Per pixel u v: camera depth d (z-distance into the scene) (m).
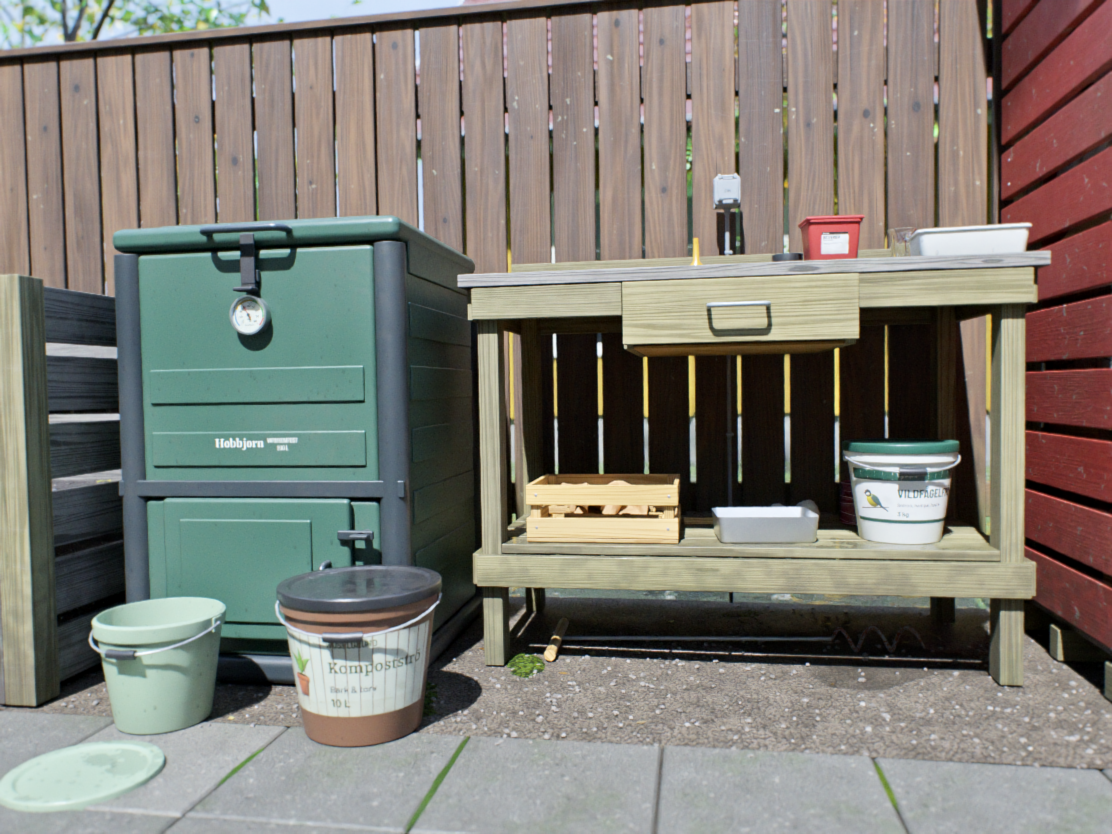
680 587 1.868
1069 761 1.431
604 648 2.100
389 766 1.454
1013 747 1.491
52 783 1.398
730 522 1.909
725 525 1.911
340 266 1.802
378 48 2.588
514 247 2.543
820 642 2.126
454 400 2.196
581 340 2.521
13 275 1.725
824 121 2.382
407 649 1.547
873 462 1.878
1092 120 1.741
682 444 2.486
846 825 1.232
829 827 1.227
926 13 2.326
